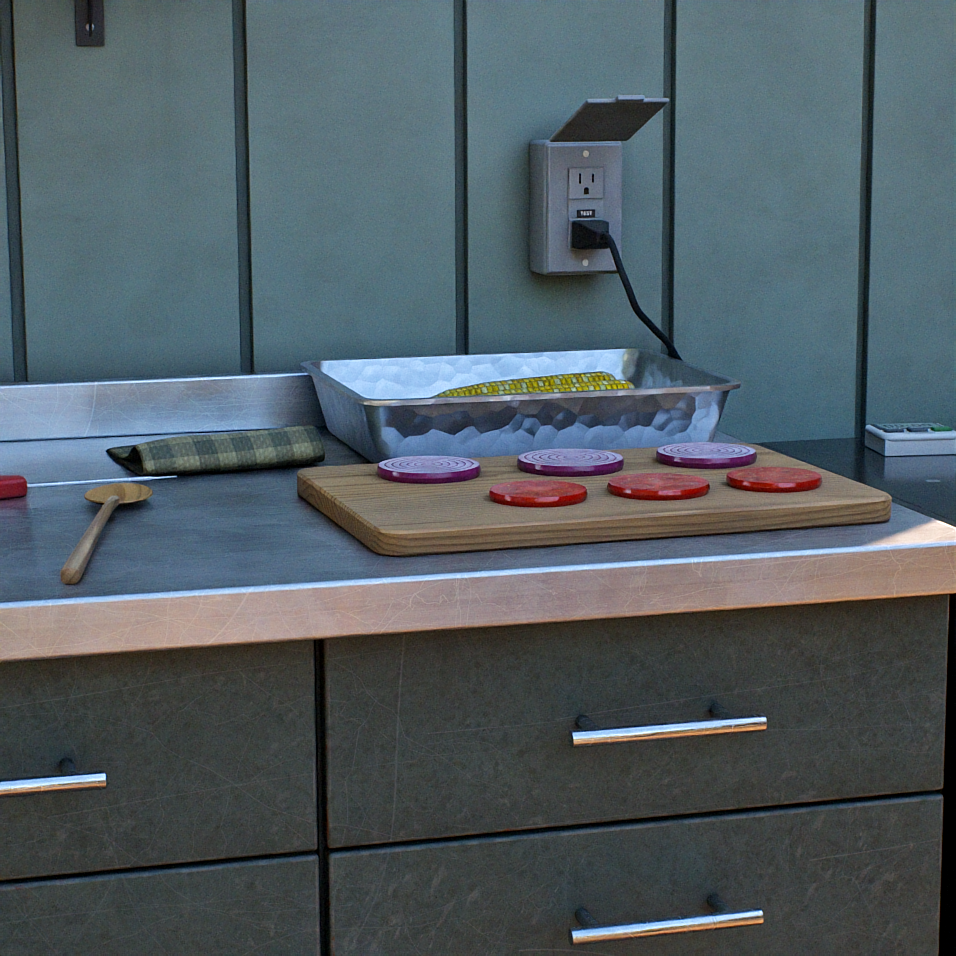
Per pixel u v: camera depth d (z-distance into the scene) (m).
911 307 2.225
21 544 1.562
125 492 1.728
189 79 2.003
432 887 1.536
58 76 1.973
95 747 1.458
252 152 2.028
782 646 1.576
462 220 2.102
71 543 1.564
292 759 1.495
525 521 1.539
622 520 1.556
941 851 1.638
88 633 1.409
